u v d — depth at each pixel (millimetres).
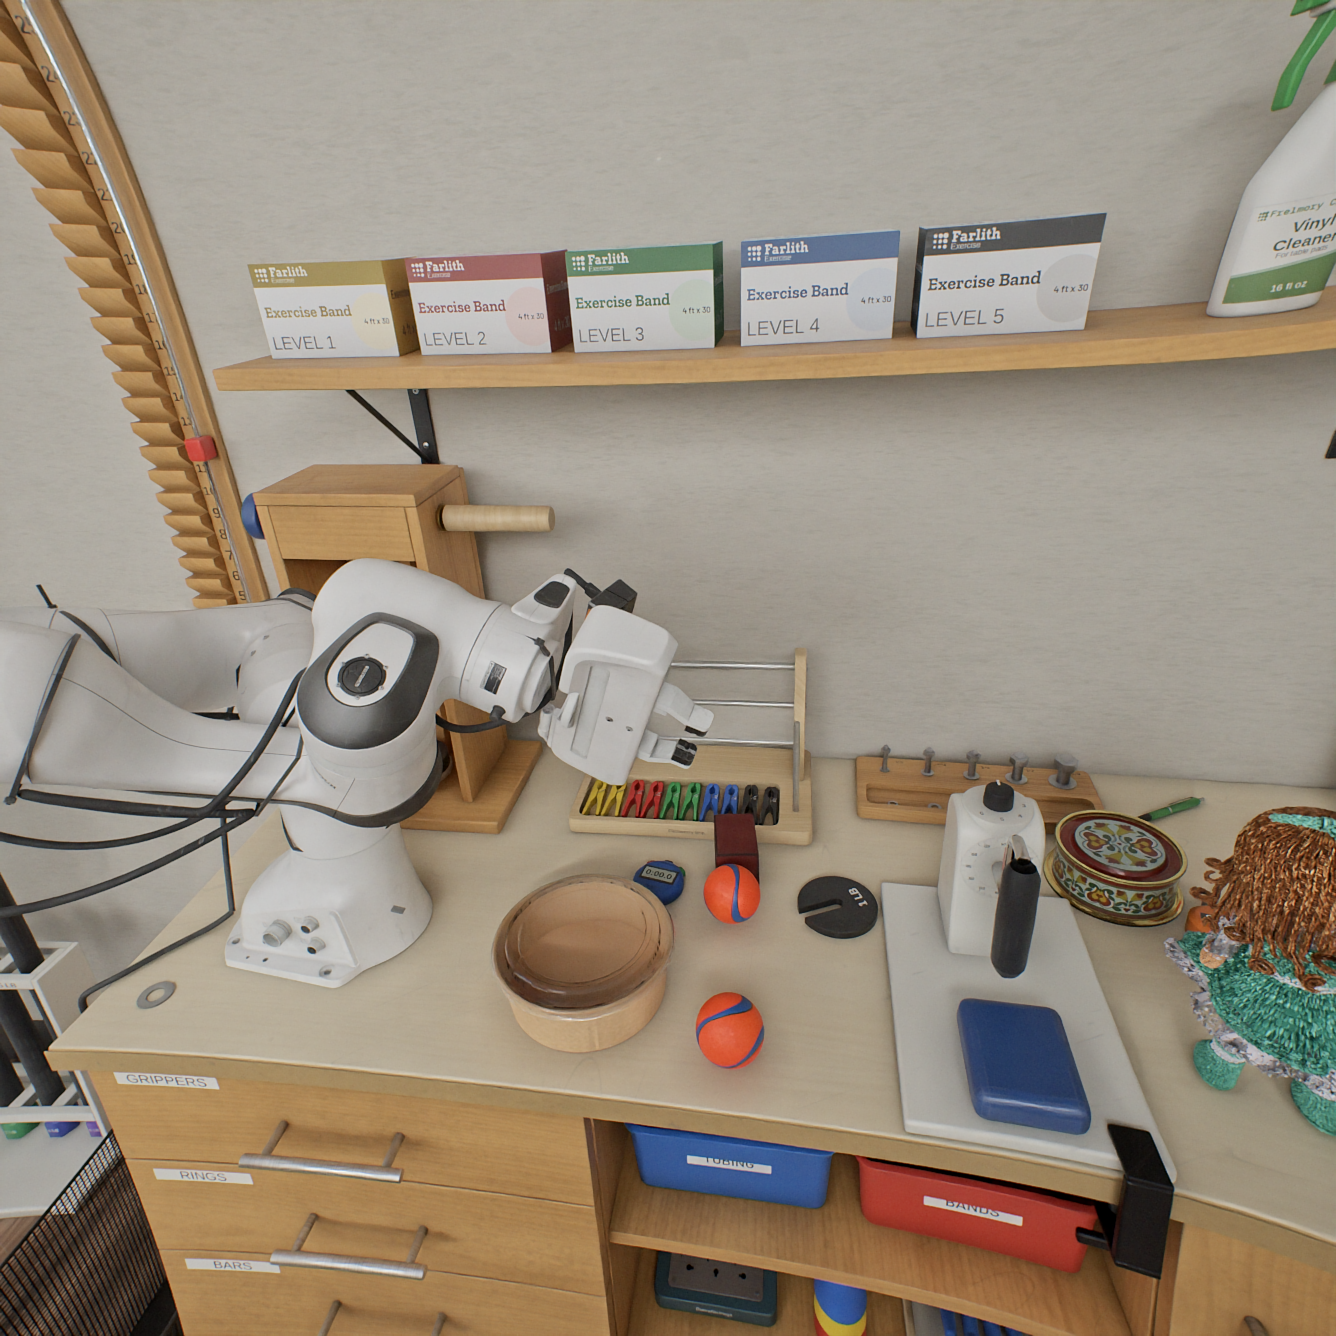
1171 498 1020
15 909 637
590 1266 943
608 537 1162
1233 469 996
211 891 1080
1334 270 905
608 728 688
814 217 950
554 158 968
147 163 1050
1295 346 743
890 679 1187
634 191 968
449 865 1093
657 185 962
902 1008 846
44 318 1161
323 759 622
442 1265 990
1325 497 996
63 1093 1698
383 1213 965
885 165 918
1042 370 980
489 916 1008
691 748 709
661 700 651
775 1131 773
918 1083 776
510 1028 869
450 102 962
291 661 770
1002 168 903
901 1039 816
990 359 782
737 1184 957
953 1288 896
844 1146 766
